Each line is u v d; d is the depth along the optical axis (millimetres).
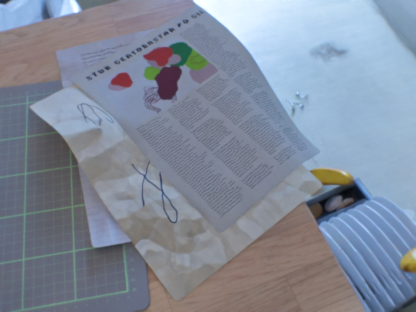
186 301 417
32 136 504
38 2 1252
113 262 432
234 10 1911
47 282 421
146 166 484
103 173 467
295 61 1768
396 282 1103
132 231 445
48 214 456
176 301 417
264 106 545
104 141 479
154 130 507
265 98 560
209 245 444
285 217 461
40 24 597
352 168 1525
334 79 1724
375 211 1187
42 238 443
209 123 517
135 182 473
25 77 551
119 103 519
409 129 1609
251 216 460
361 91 1696
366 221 1185
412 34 1790
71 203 463
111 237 439
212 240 447
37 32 590
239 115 522
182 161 491
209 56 568
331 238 1140
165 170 484
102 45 578
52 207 460
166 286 423
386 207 1236
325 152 1556
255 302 417
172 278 427
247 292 422
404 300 1040
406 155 1554
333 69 1750
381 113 1645
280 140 511
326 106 1658
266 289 423
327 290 424
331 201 1410
